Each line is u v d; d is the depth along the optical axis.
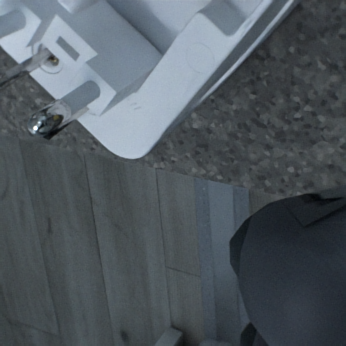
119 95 0.131
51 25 0.132
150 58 0.139
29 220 1.778
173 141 0.200
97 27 0.135
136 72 0.133
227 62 0.135
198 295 1.605
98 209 1.631
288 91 0.174
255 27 0.127
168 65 0.136
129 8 0.144
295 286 0.052
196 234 1.515
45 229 1.764
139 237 1.608
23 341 2.071
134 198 1.556
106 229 1.651
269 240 0.055
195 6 0.136
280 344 0.055
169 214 1.526
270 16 0.132
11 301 1.999
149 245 1.605
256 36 0.139
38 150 1.635
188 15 0.138
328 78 0.168
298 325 0.053
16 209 1.783
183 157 0.201
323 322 0.052
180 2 0.137
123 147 0.152
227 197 1.420
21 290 1.947
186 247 1.549
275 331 0.055
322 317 0.052
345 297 0.051
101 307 1.806
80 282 1.798
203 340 1.653
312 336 0.053
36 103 0.220
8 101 0.226
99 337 1.873
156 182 1.500
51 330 1.970
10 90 0.223
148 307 1.713
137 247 1.628
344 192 0.057
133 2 0.143
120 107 0.147
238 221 1.440
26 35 0.130
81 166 1.590
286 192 0.190
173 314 1.680
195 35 0.130
